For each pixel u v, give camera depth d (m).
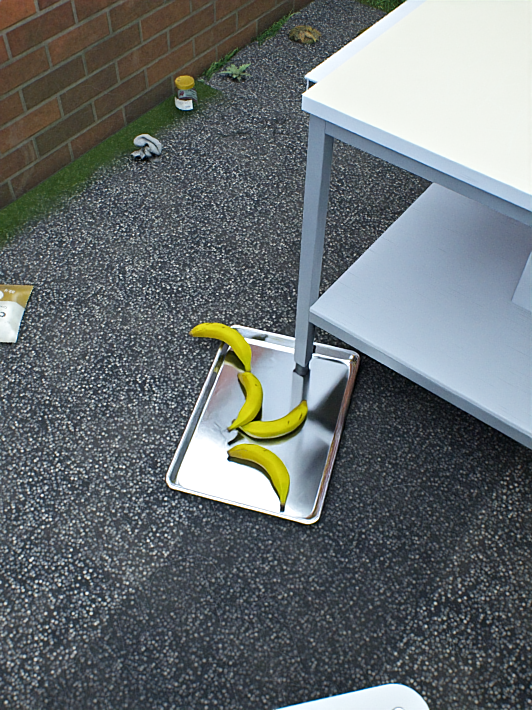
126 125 2.298
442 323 1.505
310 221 1.355
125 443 1.584
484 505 1.502
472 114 1.131
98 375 1.697
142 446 1.580
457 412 1.644
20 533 1.453
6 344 1.751
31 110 1.964
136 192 2.104
